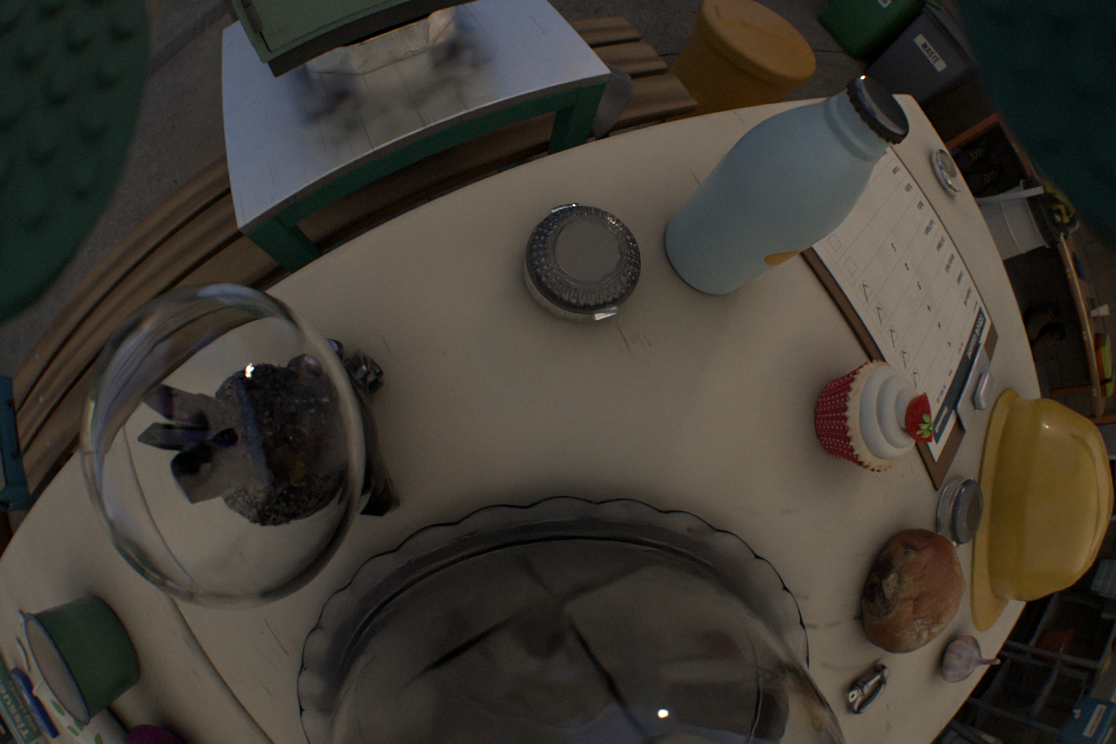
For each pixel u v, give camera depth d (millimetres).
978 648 229
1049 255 1228
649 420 224
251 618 162
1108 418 863
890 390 198
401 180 504
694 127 257
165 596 147
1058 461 210
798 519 236
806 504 239
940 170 320
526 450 209
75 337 340
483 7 361
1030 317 1306
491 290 215
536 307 219
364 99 321
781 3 1440
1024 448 249
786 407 243
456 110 338
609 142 242
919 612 197
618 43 623
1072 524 179
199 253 426
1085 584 1171
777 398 242
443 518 196
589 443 216
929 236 298
